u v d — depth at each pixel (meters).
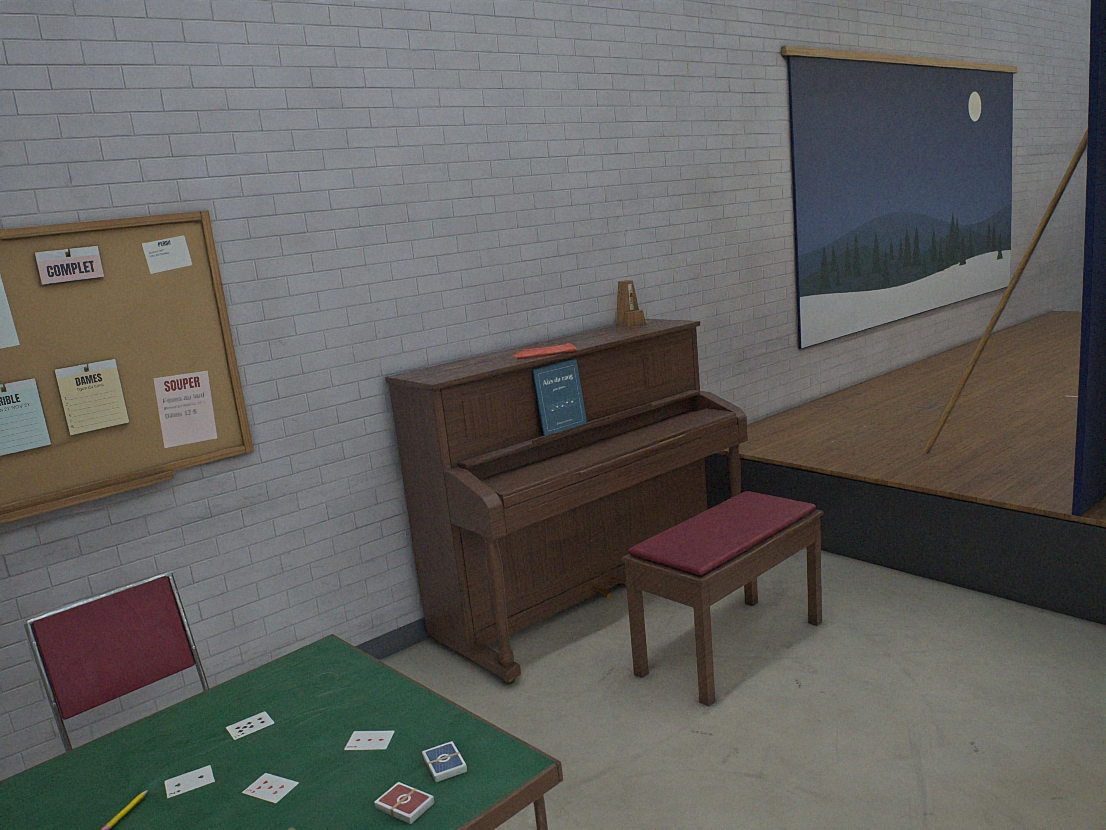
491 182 3.598
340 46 3.099
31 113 2.505
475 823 1.465
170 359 2.846
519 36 3.596
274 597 3.203
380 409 3.395
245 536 3.101
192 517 2.969
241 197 2.941
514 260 3.726
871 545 3.918
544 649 3.479
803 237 5.029
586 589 3.747
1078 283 8.012
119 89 2.651
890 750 2.628
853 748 2.658
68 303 2.627
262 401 3.081
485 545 3.116
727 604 3.698
